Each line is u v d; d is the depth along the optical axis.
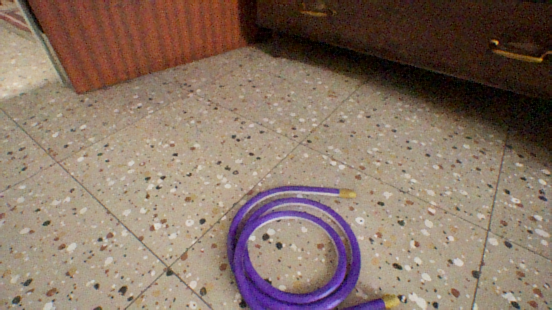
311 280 0.428
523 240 0.479
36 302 0.405
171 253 0.461
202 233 0.489
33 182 0.578
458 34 0.616
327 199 0.545
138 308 0.399
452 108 0.785
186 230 0.494
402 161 0.625
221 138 0.685
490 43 0.586
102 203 0.538
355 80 0.908
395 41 0.703
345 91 0.855
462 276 0.433
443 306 0.401
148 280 0.428
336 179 0.584
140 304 0.403
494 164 0.617
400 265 0.446
